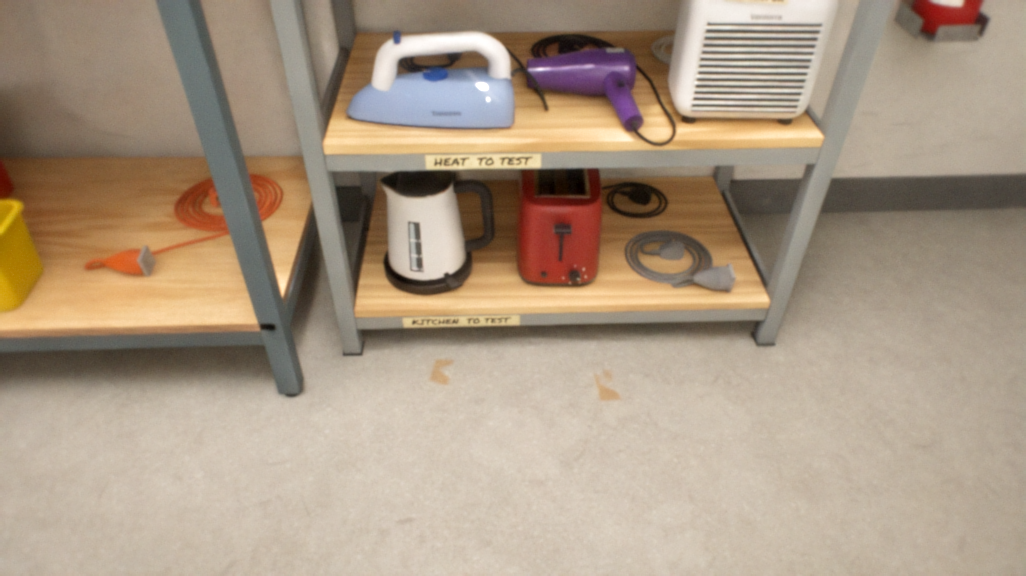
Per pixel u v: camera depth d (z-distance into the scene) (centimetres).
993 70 164.4
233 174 106.1
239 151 106.6
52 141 165.8
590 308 141.9
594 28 153.7
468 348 148.9
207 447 129.9
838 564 114.4
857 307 159.5
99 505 121.2
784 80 115.5
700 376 143.7
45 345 127.4
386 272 145.0
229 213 110.5
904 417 136.6
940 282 166.2
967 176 181.4
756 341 150.7
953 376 144.6
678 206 167.3
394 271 144.2
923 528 119.4
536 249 138.9
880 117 170.6
